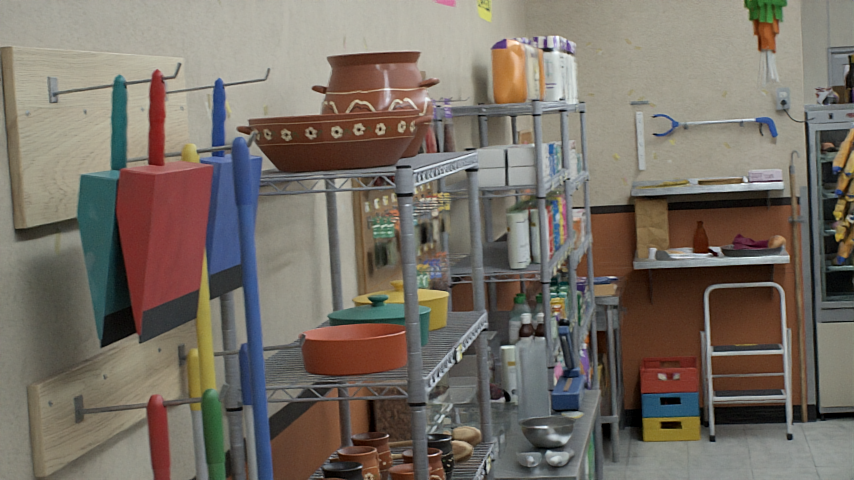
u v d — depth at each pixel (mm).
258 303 2345
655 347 8902
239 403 2792
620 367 8847
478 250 3592
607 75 8809
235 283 2626
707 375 8519
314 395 3570
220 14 2983
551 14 8828
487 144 6471
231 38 3049
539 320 5308
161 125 2102
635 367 8929
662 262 8494
